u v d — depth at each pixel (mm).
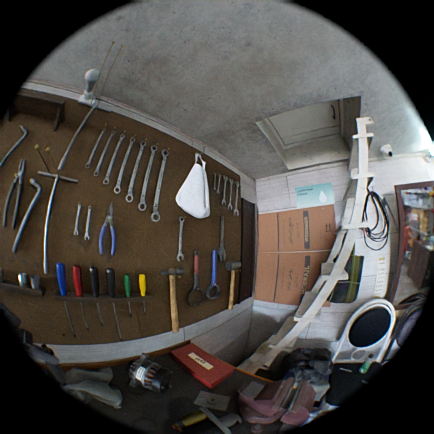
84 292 275
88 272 305
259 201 1262
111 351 274
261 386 177
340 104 426
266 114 540
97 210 360
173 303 493
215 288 720
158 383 185
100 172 368
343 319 516
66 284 221
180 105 515
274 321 913
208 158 789
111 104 389
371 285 445
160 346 443
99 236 347
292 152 1038
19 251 120
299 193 1006
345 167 723
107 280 325
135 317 385
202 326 654
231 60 275
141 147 470
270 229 1139
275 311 940
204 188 634
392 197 408
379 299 317
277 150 859
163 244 538
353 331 349
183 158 654
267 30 124
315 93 323
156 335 451
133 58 217
